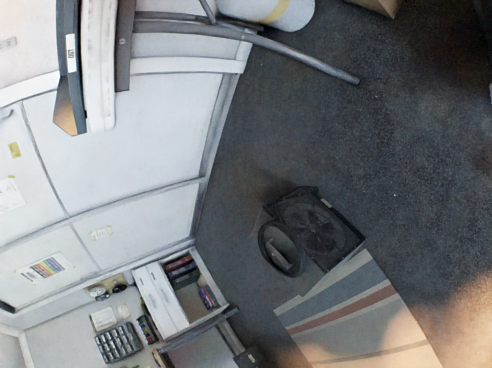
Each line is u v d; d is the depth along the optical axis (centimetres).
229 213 151.8
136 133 97.1
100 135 84.4
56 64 42.4
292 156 90.4
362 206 72.2
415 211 56.4
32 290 124.4
